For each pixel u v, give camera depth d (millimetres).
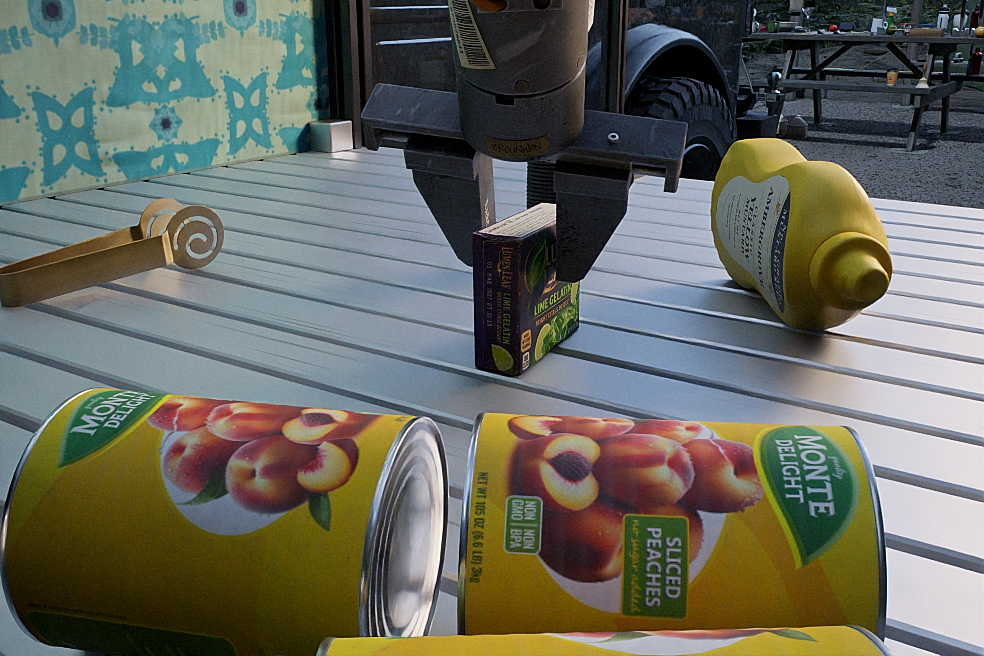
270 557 248
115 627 264
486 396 488
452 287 669
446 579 340
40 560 262
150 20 1026
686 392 493
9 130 922
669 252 759
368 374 517
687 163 2788
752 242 603
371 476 253
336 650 180
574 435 265
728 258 659
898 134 7776
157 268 716
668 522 245
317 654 178
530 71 409
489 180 508
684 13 2910
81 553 259
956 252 759
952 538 361
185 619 256
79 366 530
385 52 1848
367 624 247
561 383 505
